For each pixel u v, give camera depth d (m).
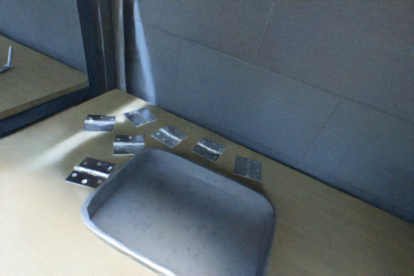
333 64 0.509
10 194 0.426
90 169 0.497
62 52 0.870
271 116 0.638
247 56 0.580
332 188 0.626
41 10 0.804
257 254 0.432
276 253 0.446
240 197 0.526
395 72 0.469
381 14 0.433
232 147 0.672
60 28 0.809
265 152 0.709
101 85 0.873
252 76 0.602
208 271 0.391
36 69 0.776
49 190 0.448
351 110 0.542
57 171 0.485
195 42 0.621
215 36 0.589
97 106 0.689
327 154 0.625
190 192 0.511
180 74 0.694
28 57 0.827
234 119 0.695
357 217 0.563
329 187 0.626
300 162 0.674
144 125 0.666
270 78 0.584
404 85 0.474
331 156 0.623
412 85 0.468
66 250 0.374
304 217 0.529
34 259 0.355
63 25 0.796
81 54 0.832
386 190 0.607
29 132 0.553
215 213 0.482
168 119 0.713
